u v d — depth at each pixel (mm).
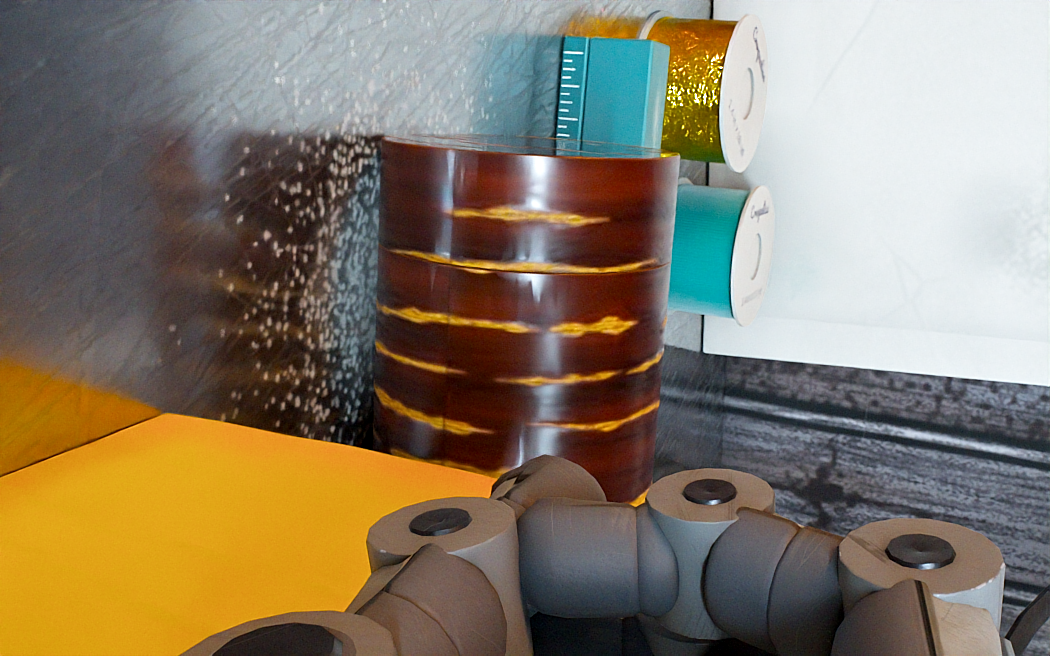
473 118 342
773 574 120
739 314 507
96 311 218
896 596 105
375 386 296
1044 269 531
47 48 196
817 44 523
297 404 283
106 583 165
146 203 225
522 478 150
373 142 296
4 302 197
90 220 213
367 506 197
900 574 110
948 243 541
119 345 225
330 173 281
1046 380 552
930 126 522
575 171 257
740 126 463
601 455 278
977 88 509
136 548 177
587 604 131
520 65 364
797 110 538
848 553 115
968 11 497
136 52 216
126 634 152
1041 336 544
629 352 277
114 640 150
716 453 664
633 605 131
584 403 272
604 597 130
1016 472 619
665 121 455
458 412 271
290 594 165
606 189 261
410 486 207
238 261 254
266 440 227
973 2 495
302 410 286
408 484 208
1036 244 528
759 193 507
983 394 612
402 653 107
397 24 297
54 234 205
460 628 116
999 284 541
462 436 272
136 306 227
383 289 285
